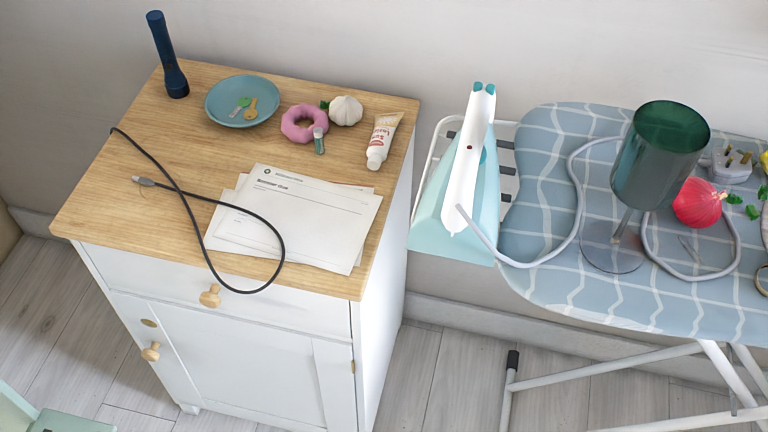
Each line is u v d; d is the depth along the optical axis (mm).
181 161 1046
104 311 1765
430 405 1620
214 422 1590
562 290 821
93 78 1322
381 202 1001
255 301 1030
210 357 1262
